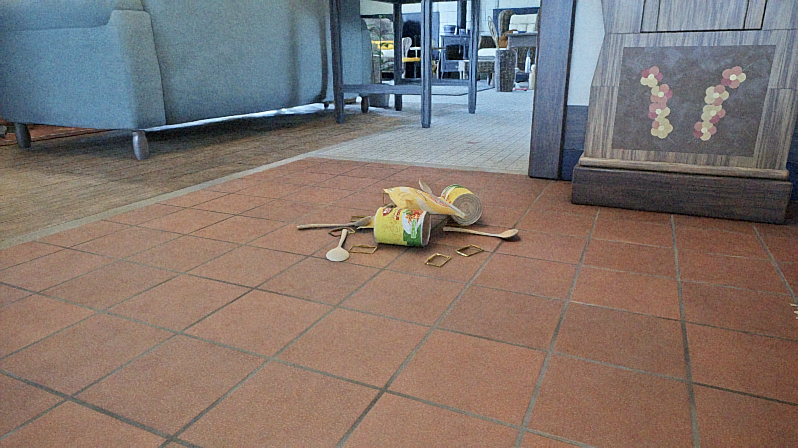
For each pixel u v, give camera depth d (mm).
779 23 1093
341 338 732
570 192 1487
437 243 1096
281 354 694
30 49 2073
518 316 788
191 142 2436
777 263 974
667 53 1193
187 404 596
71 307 832
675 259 998
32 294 880
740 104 1163
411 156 2041
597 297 846
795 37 1089
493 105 4035
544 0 1490
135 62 1918
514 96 4867
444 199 1224
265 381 637
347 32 3159
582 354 687
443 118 3247
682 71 1191
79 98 2037
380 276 936
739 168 1198
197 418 573
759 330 741
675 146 1241
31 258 1039
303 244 1099
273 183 1631
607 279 913
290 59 2687
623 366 659
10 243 1125
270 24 2512
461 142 2353
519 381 631
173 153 2161
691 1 1143
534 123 1602
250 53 2418
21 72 2141
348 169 1820
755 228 1167
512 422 561
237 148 2263
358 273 950
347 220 1256
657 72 1212
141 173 1793
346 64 3199
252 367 666
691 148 1228
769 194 1180
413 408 585
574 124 1571
